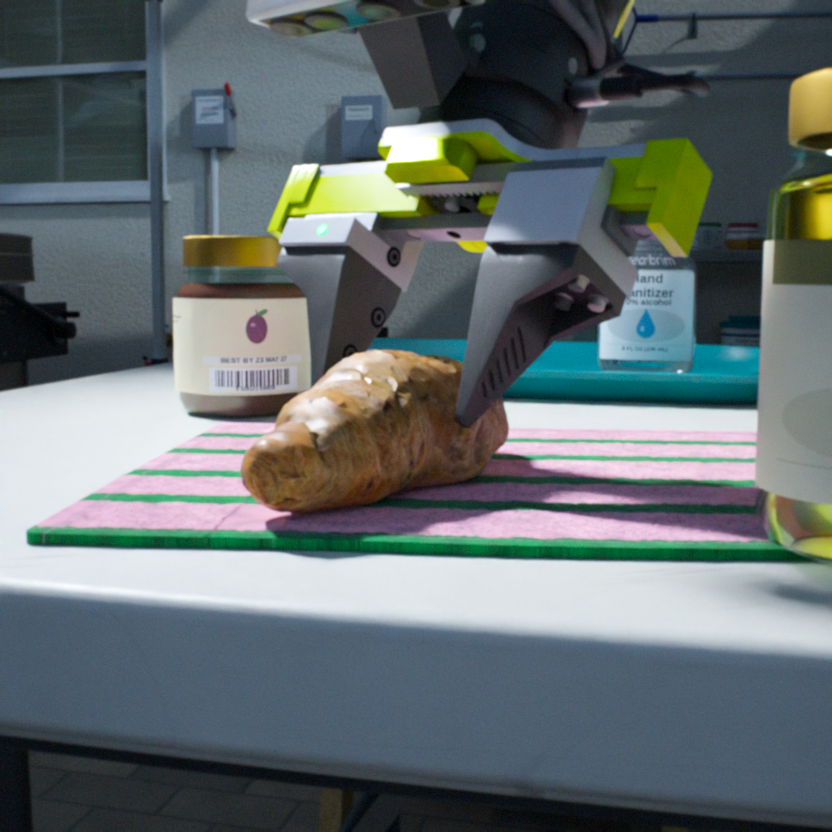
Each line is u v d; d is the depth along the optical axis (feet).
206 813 5.475
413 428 1.178
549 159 1.277
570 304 1.243
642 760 0.812
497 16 1.344
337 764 0.873
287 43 13.529
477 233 1.336
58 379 14.809
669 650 0.801
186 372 1.964
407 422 1.175
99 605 0.903
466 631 0.835
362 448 1.108
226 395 1.922
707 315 12.790
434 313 13.524
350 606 0.868
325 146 13.579
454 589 0.913
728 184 12.559
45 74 14.266
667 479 1.343
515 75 1.301
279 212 1.535
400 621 0.848
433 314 13.528
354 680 0.857
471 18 1.367
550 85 1.315
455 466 1.254
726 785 0.800
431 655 0.840
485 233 1.328
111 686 0.907
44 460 1.518
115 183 14.225
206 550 1.034
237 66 13.710
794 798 0.790
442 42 1.252
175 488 1.268
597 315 1.230
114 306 14.489
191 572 0.958
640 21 12.285
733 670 0.789
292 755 0.880
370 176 1.458
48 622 0.913
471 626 0.836
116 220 14.334
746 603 0.876
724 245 12.651
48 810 5.474
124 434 1.766
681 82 1.255
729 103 12.447
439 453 1.228
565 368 2.933
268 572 0.960
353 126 13.182
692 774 0.805
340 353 1.387
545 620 0.834
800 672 0.778
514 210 1.224
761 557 1.005
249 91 13.714
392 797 2.211
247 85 13.710
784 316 0.932
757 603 0.876
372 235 1.411
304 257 1.423
